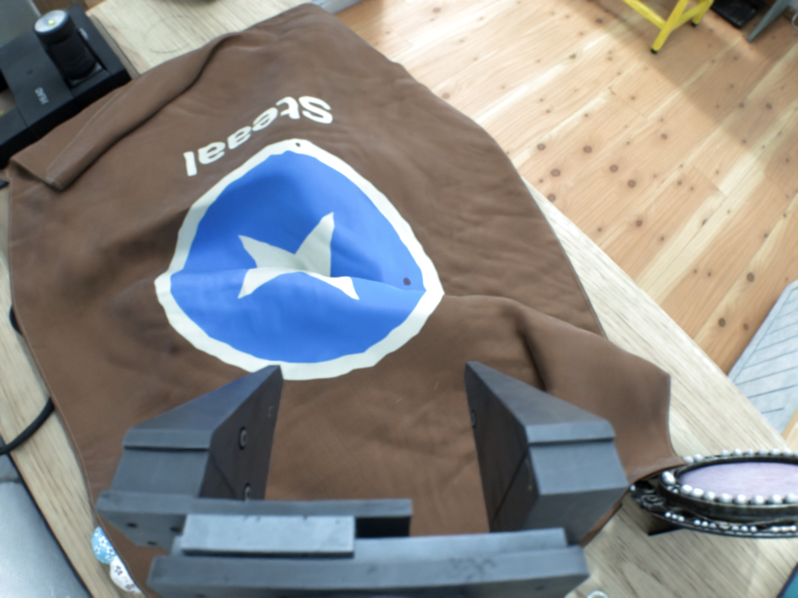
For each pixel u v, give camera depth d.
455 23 1.648
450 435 0.306
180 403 0.294
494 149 0.385
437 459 0.300
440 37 1.615
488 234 0.361
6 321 0.321
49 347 0.301
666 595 0.276
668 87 1.599
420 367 0.315
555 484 0.113
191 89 0.388
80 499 0.281
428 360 0.314
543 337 0.307
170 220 0.318
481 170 0.381
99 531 0.243
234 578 0.092
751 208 1.425
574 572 0.094
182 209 0.317
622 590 0.277
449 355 0.312
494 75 1.559
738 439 0.315
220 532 0.100
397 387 0.314
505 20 1.671
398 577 0.094
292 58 0.371
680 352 0.337
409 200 0.359
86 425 0.287
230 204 0.324
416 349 0.314
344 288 0.314
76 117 0.353
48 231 0.322
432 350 0.313
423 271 0.347
